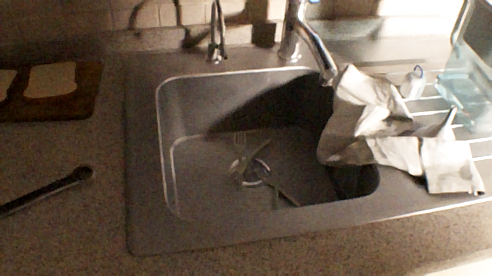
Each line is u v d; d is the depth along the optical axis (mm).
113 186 692
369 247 636
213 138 1010
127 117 801
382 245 639
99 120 797
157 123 795
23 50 891
